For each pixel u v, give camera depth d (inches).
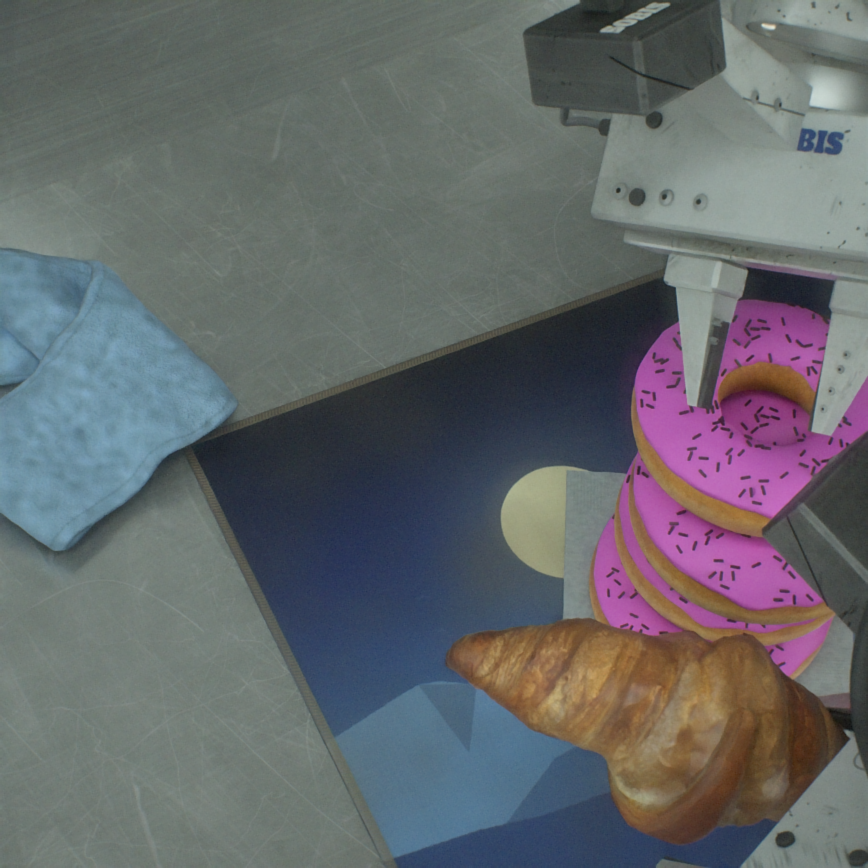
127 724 30.41
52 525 31.50
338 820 29.74
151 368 33.00
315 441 33.61
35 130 35.23
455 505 33.06
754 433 29.14
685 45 20.54
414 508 32.97
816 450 27.05
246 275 35.68
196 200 36.62
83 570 31.92
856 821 21.98
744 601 27.59
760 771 24.15
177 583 31.91
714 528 27.92
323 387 34.36
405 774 30.18
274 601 31.76
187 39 35.46
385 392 34.30
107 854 29.18
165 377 32.94
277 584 31.94
